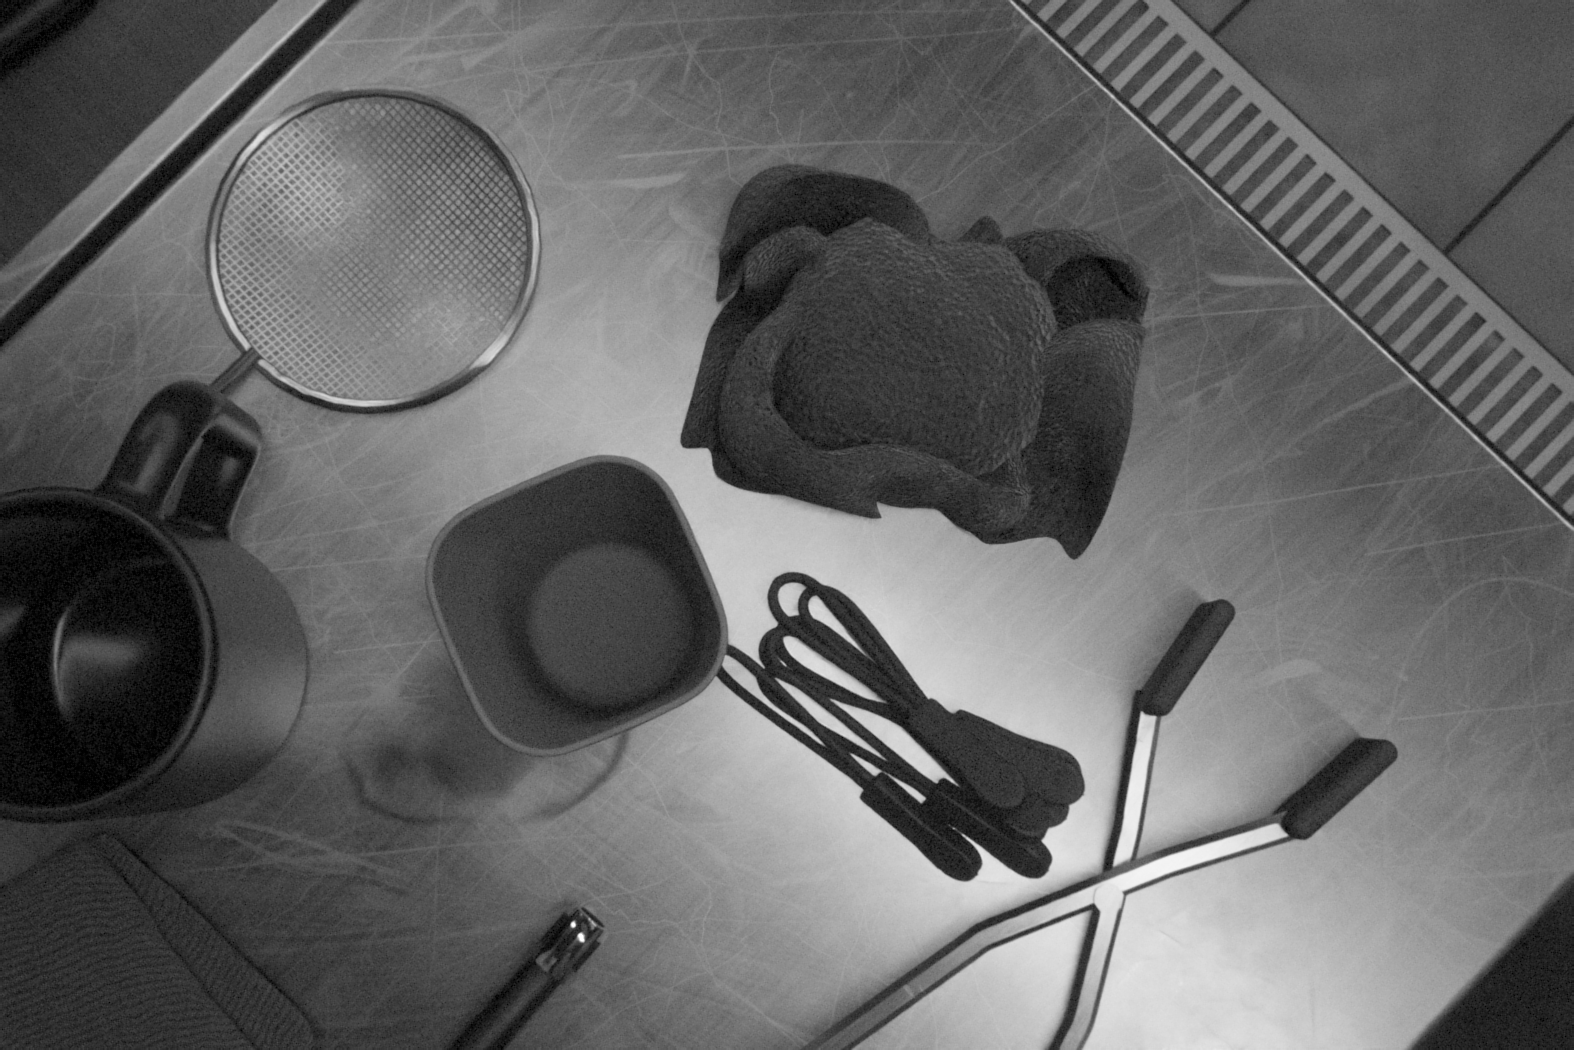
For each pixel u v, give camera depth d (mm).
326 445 666
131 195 691
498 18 678
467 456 666
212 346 669
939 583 662
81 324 670
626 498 601
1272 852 654
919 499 647
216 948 640
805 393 638
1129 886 634
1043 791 635
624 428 666
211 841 656
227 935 653
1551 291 1479
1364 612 660
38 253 687
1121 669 659
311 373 660
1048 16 1497
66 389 668
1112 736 657
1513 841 654
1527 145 1489
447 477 665
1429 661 659
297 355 669
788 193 652
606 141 675
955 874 647
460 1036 639
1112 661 659
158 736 653
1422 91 1492
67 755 648
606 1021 650
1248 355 668
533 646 656
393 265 671
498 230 672
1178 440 665
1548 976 680
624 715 602
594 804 656
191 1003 620
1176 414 666
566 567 659
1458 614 660
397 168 671
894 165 674
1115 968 651
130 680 654
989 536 660
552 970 636
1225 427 666
